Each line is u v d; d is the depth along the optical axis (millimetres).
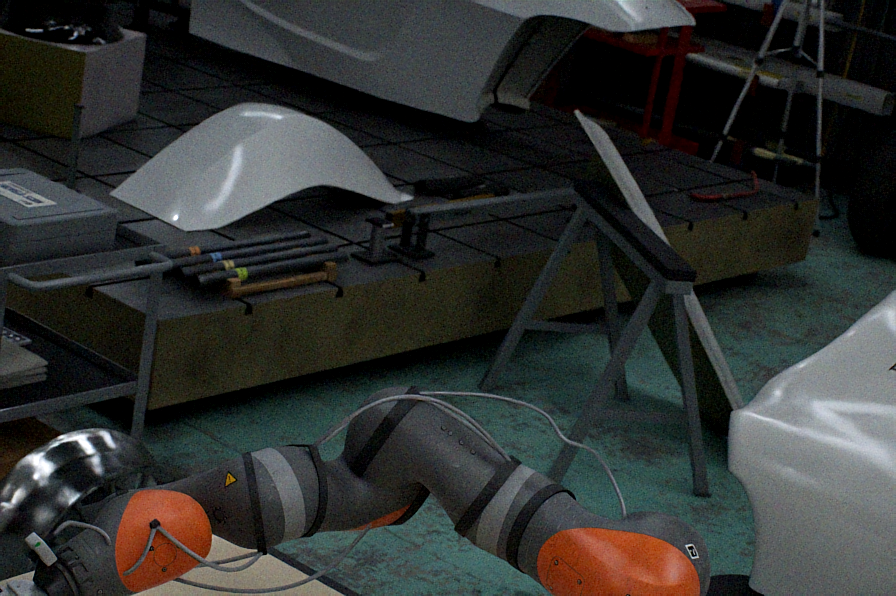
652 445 6378
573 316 7465
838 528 3487
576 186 6497
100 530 2695
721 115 10578
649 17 7577
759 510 3590
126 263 5969
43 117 7176
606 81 10608
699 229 7579
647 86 10830
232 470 2818
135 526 2708
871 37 9937
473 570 5299
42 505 4305
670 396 6843
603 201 6300
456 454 2865
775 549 3572
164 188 6535
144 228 6326
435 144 8018
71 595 2688
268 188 6599
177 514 2723
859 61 9991
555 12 7637
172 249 6001
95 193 6601
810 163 9627
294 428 6024
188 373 5701
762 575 3597
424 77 8095
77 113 5902
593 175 6562
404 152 7810
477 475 2859
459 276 6527
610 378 5845
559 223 7195
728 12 10443
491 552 2881
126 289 5748
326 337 6115
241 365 5862
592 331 6629
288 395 6271
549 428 6371
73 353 4927
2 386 4636
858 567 3466
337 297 6096
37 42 7109
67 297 5795
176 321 5596
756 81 9626
